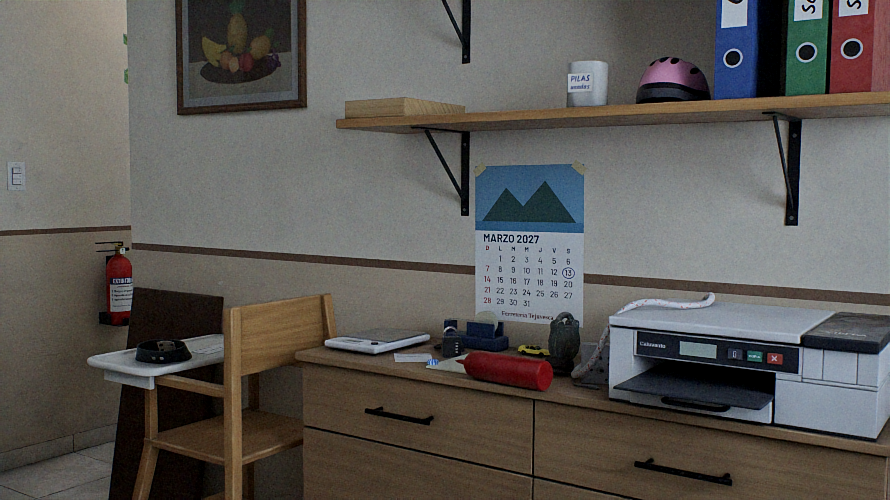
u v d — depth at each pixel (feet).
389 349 6.213
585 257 6.135
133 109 8.952
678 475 4.566
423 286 6.962
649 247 5.860
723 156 5.543
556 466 5.119
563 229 6.215
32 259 11.622
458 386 5.444
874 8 4.297
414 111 6.051
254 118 7.949
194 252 8.536
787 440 4.323
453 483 5.553
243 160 8.065
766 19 4.916
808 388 4.268
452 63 6.679
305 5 7.485
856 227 5.124
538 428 5.173
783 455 4.373
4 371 11.374
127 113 12.735
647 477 4.796
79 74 12.068
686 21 5.628
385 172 7.116
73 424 12.242
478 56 6.542
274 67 7.718
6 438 11.440
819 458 4.276
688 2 5.613
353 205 7.333
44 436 11.885
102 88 12.375
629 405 4.792
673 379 4.727
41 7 11.565
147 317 8.799
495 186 6.518
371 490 5.953
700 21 5.576
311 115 7.546
